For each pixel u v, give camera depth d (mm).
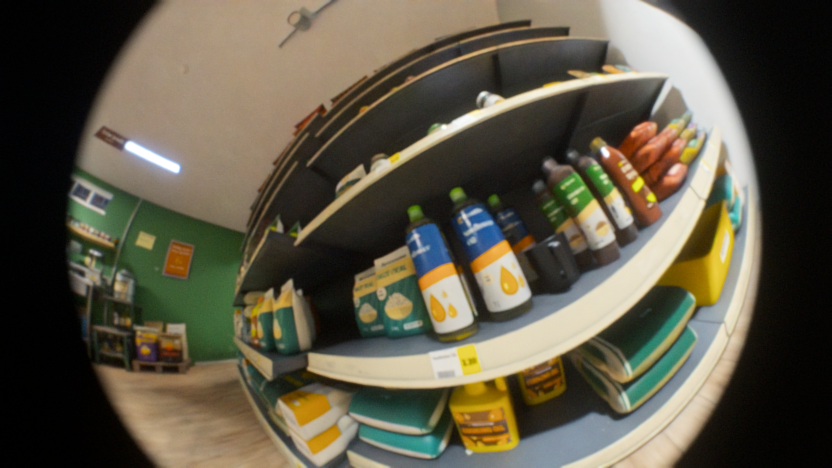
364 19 457
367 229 516
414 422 166
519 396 226
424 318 306
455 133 248
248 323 470
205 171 759
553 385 172
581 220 160
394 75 529
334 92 970
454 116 589
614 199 128
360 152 636
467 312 202
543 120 256
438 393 248
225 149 786
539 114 238
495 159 372
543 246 197
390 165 274
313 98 933
